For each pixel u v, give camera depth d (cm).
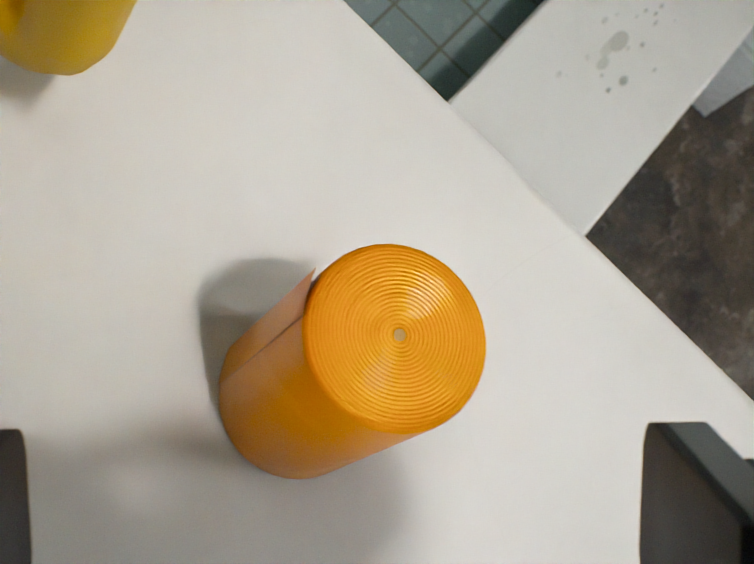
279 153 25.6
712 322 134.8
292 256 25.0
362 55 27.0
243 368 21.8
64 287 23.2
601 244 132.5
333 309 18.7
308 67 26.4
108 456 22.6
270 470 23.1
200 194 24.7
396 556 24.0
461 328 19.4
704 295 135.4
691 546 13.3
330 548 23.6
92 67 24.6
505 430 25.7
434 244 26.3
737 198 141.0
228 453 23.4
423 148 26.9
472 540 24.7
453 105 81.5
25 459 15.1
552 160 83.1
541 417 26.0
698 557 13.0
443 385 19.0
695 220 137.9
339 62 26.7
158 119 24.8
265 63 26.1
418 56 94.8
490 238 26.8
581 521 25.7
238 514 23.2
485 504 25.0
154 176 24.5
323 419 19.2
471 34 97.2
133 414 23.0
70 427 22.5
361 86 26.7
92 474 22.4
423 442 24.9
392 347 18.9
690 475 13.3
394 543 24.1
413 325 19.1
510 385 26.0
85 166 24.0
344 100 26.5
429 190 26.6
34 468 22.1
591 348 27.0
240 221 24.9
